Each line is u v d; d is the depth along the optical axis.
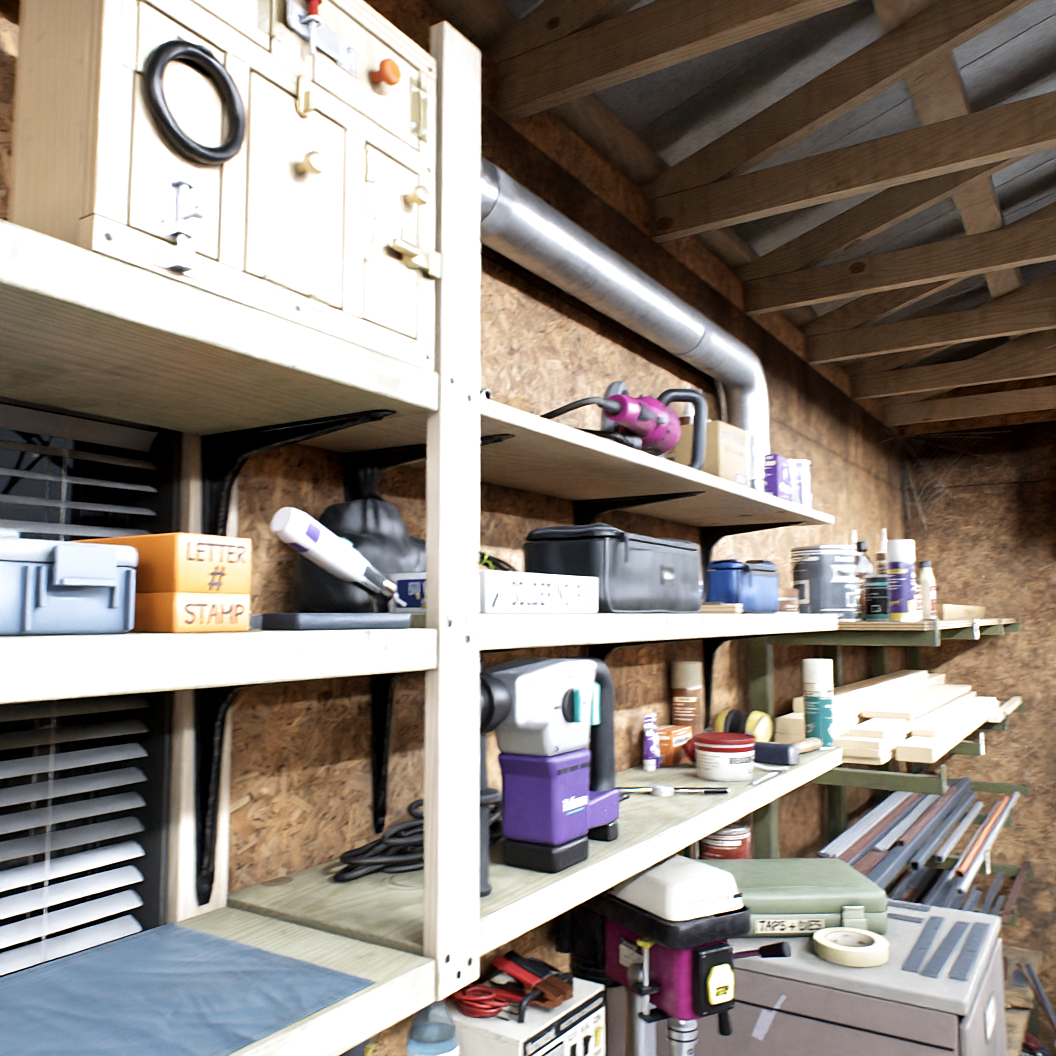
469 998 1.213
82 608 0.574
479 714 0.981
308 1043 0.694
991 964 1.590
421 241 0.867
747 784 1.639
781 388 2.822
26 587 0.541
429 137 0.888
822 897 1.617
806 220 2.510
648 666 1.925
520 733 1.086
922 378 3.449
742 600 1.723
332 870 1.091
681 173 2.027
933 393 3.995
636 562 1.291
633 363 1.945
